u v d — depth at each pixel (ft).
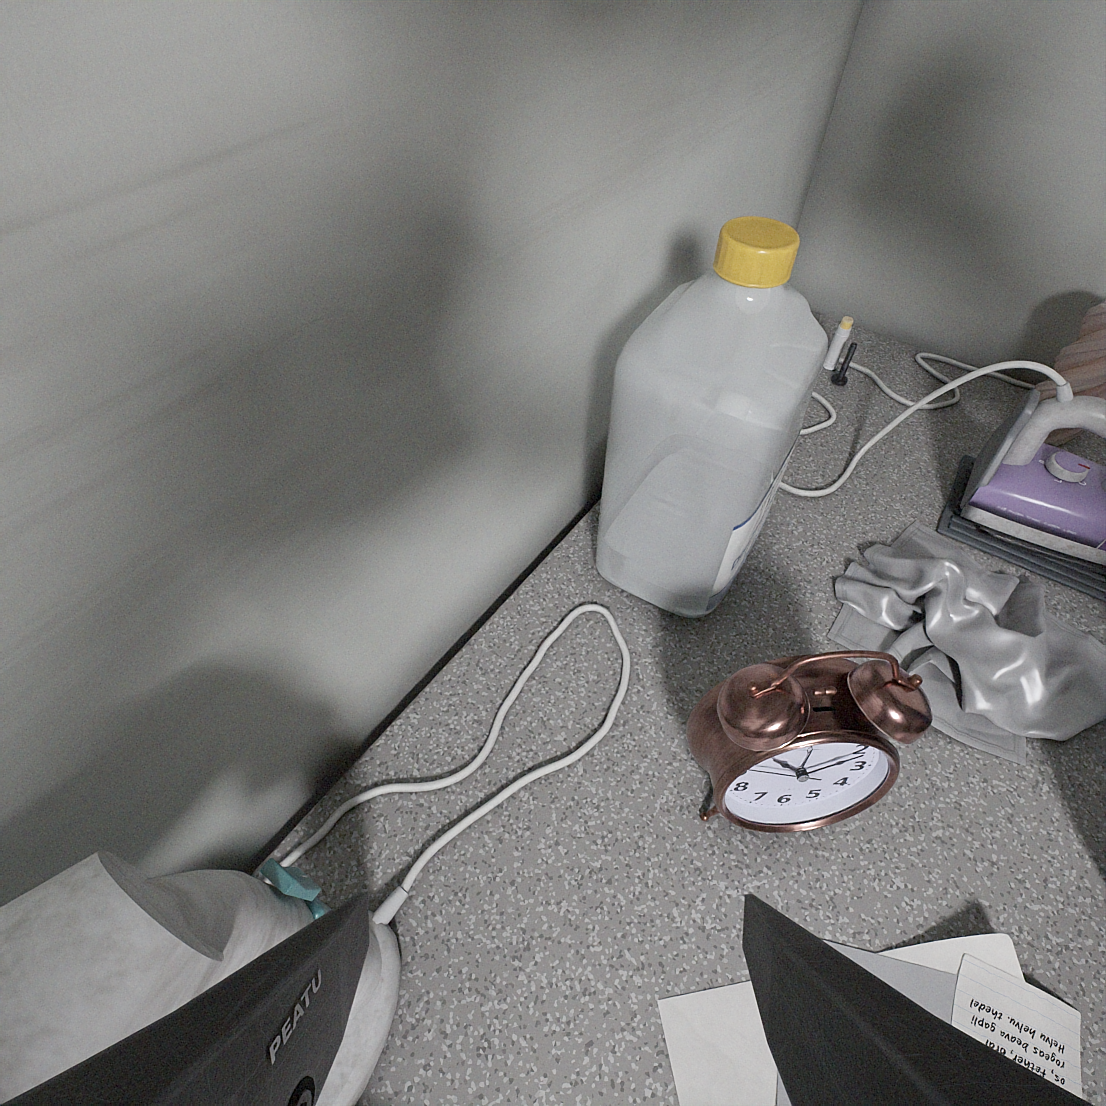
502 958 1.234
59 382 0.654
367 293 0.935
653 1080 1.122
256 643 1.087
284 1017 0.270
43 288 0.606
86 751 0.896
